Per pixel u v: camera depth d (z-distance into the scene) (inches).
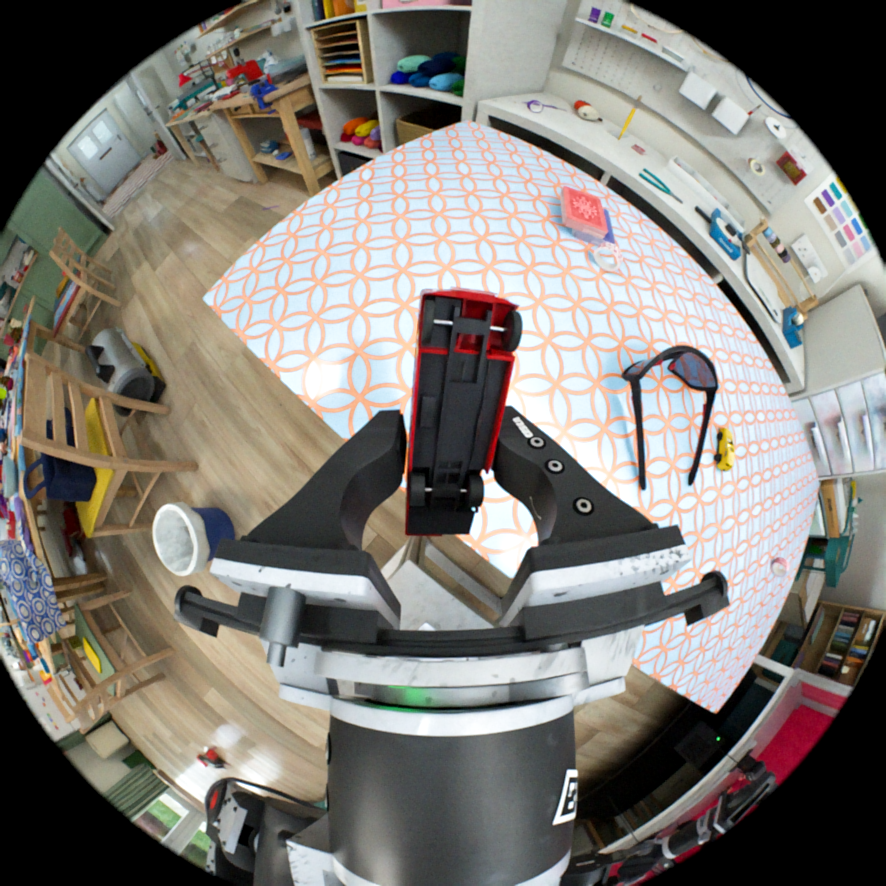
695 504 11.46
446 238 12.72
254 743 34.01
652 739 34.59
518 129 21.52
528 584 2.28
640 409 10.54
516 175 13.57
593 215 11.83
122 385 29.81
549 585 2.11
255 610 2.45
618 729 35.74
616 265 12.12
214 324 43.70
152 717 31.54
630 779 25.17
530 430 4.06
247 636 37.75
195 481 40.51
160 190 51.56
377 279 12.38
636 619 2.32
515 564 11.11
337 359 11.91
